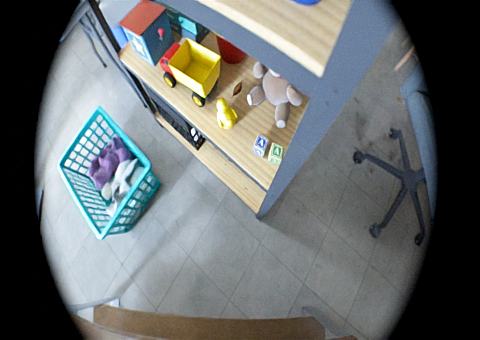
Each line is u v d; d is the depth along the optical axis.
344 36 0.148
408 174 0.941
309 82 0.212
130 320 0.794
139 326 0.788
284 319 0.788
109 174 1.066
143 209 1.086
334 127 1.226
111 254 1.034
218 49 0.754
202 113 0.669
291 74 0.223
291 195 1.107
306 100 0.674
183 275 0.999
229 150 0.626
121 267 1.013
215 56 0.586
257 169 0.605
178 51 0.592
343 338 0.541
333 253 1.008
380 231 0.975
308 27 0.203
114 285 0.984
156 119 1.182
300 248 1.023
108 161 1.068
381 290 0.934
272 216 1.076
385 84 1.326
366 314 0.905
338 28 0.203
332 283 0.964
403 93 0.740
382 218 1.048
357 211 1.067
